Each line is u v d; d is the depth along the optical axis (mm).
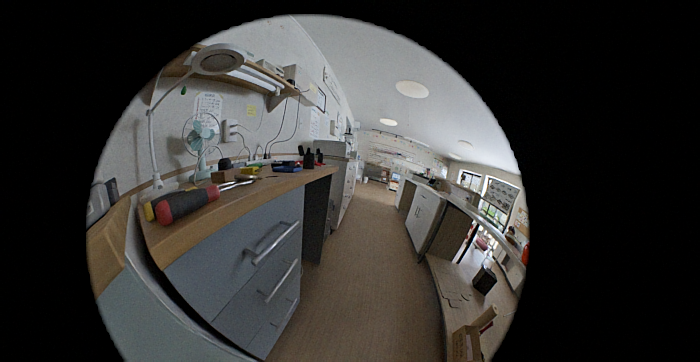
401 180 2291
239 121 500
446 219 937
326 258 1269
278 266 405
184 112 231
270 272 366
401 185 2336
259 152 735
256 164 464
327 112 1457
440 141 2361
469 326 302
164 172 284
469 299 542
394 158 3945
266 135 724
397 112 1983
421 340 547
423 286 955
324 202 898
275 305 455
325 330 713
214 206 158
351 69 909
